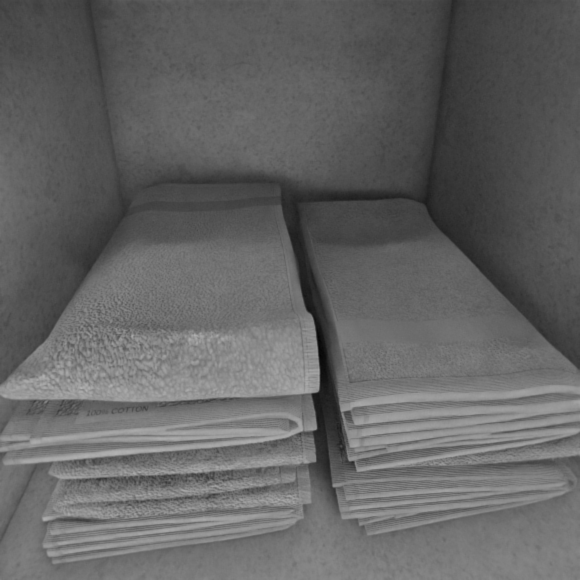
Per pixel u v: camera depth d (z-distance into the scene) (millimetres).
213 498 281
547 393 284
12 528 315
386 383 286
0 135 330
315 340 246
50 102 417
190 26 558
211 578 284
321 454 366
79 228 474
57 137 429
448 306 370
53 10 432
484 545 300
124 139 604
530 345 317
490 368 297
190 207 471
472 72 533
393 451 276
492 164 497
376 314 358
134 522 279
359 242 483
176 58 571
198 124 607
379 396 276
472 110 537
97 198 534
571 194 377
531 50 422
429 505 299
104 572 288
